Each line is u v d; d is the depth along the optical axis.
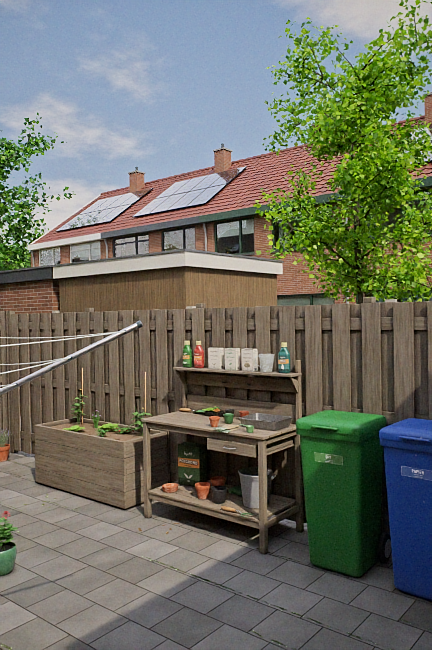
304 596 3.389
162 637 2.981
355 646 2.869
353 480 3.541
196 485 4.501
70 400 6.346
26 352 6.898
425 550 3.275
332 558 3.679
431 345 3.769
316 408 4.337
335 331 4.220
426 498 3.245
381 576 3.630
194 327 5.125
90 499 5.283
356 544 3.567
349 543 3.594
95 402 6.112
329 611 3.212
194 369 4.903
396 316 3.918
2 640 2.979
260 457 3.996
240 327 4.790
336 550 3.656
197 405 5.079
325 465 3.653
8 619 3.187
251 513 4.157
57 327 6.476
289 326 4.478
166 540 4.278
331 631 3.009
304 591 3.450
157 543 4.224
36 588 3.549
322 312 4.323
